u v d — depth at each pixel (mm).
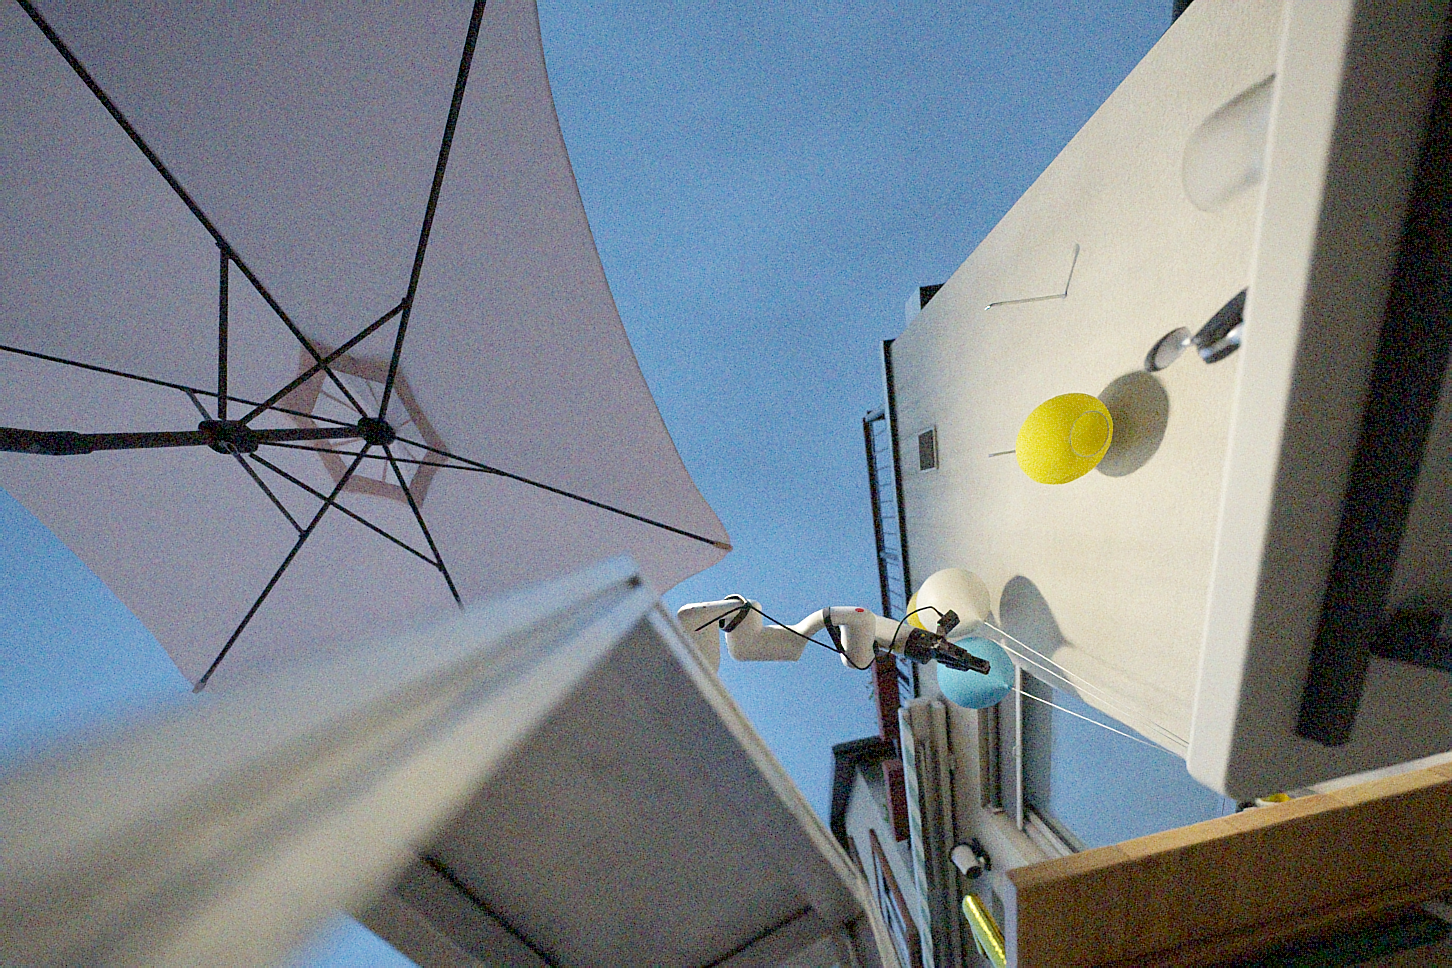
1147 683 1089
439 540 1887
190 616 1885
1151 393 935
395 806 81
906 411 2177
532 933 385
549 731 333
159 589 1820
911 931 4242
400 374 1625
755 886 401
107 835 51
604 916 389
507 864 362
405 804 83
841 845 9264
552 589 182
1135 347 950
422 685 101
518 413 1583
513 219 1273
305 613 1939
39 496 1626
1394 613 375
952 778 2537
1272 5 643
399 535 1880
